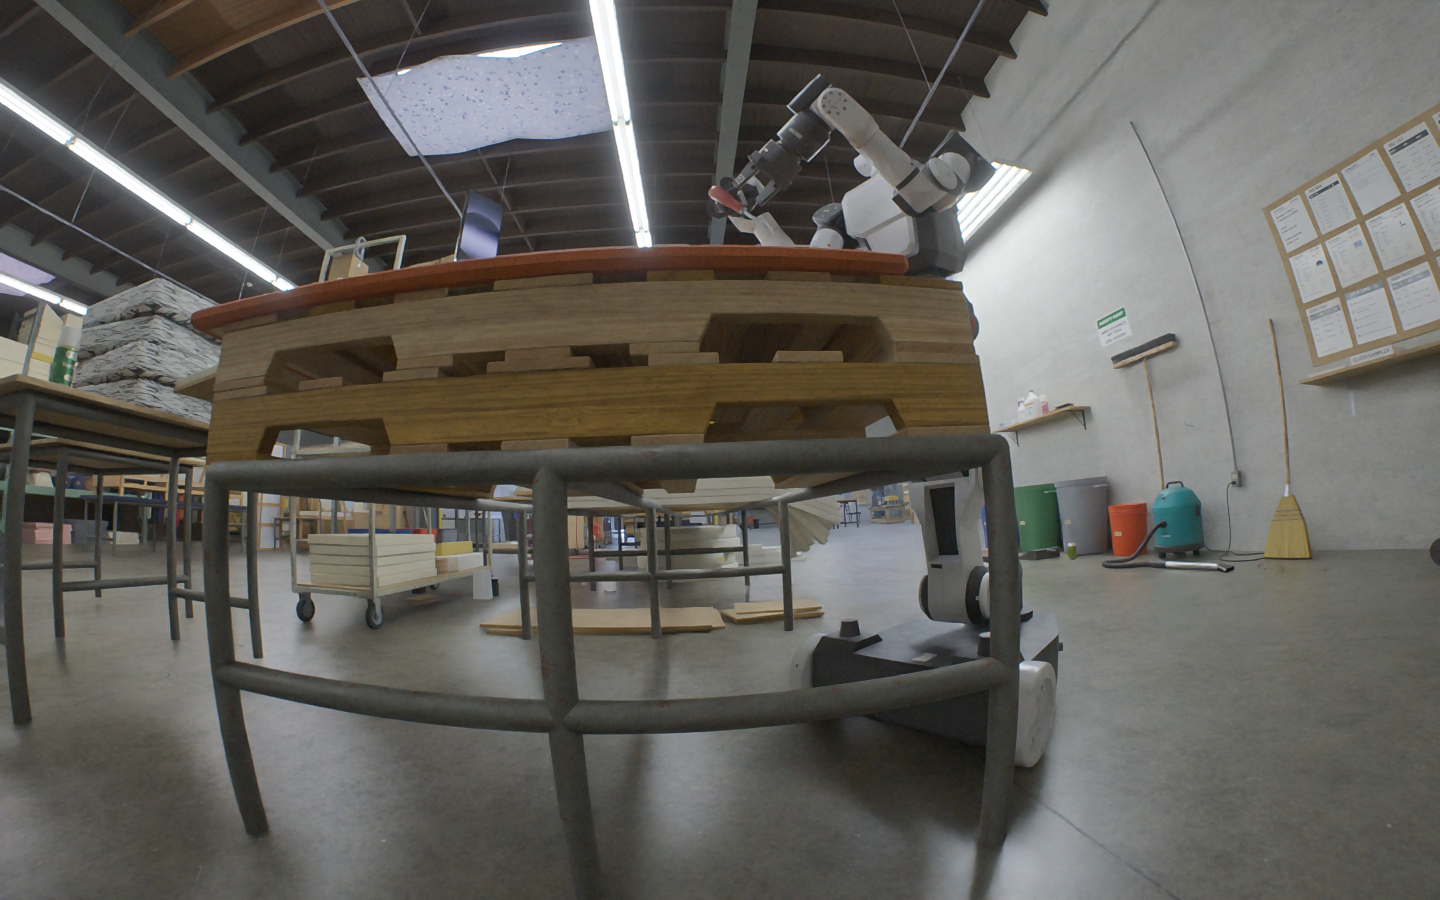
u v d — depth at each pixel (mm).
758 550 5178
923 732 830
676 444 561
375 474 513
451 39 3340
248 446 533
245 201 4520
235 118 3230
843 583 3263
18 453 437
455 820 597
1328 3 832
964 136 4757
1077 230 3345
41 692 469
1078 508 3194
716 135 5064
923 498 1110
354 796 595
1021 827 516
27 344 2749
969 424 619
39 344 2929
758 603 2468
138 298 814
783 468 558
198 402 1051
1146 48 2090
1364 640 580
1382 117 823
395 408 562
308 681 468
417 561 2351
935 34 3410
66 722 427
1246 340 1950
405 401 565
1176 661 924
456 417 568
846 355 960
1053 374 3916
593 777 798
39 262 3111
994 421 4936
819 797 708
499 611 2530
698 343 609
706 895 475
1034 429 4247
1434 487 869
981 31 3485
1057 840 462
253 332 558
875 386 615
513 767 810
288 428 562
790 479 1353
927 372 625
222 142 3143
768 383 604
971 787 659
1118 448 3160
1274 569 1437
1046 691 749
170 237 4319
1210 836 343
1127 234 2808
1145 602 1544
